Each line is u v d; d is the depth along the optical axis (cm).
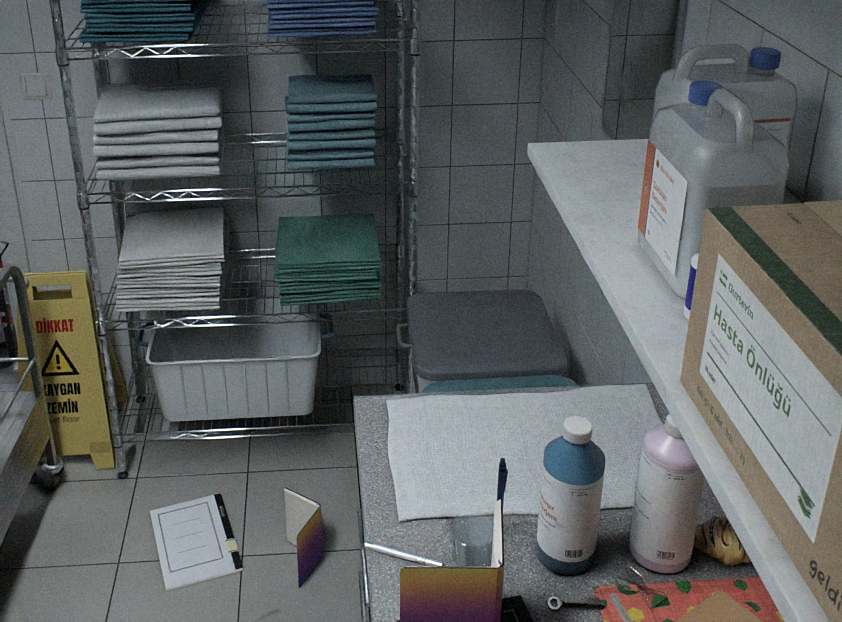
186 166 259.3
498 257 314.6
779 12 143.5
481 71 288.0
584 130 246.6
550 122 281.2
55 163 291.7
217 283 270.3
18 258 302.9
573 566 138.8
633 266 122.5
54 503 282.0
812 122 134.4
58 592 252.6
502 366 236.4
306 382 285.2
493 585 119.1
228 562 260.0
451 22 281.3
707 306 93.0
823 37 131.5
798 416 76.6
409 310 260.1
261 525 273.2
